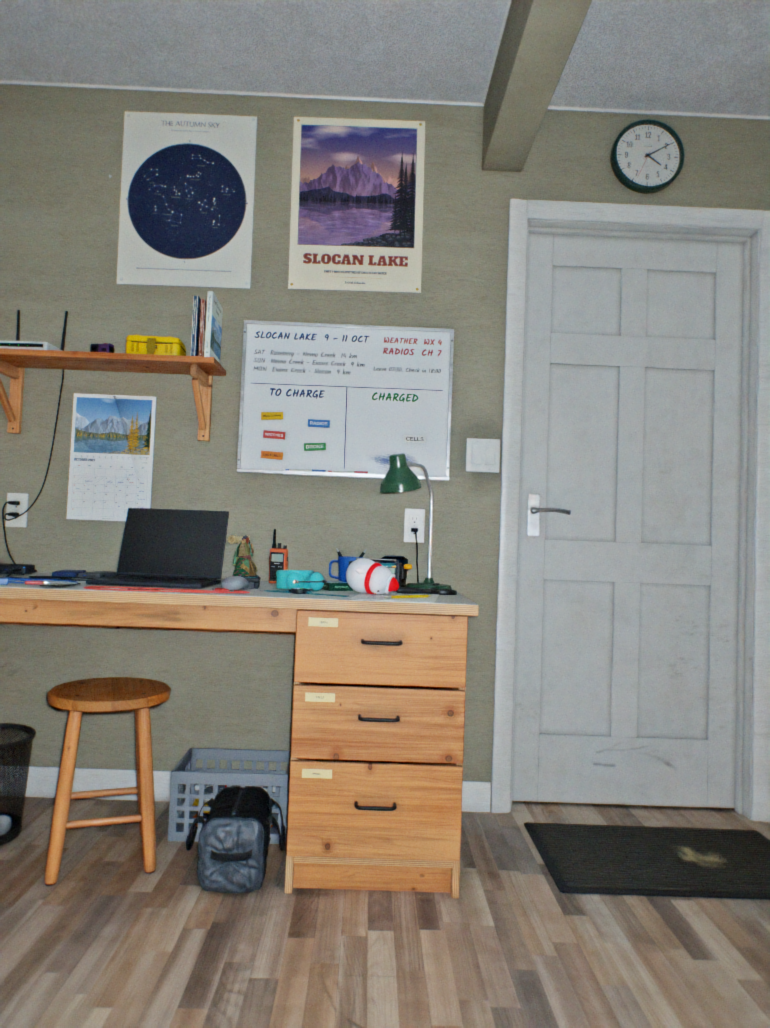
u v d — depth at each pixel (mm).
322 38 2244
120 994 1406
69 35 2275
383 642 1805
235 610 1862
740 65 2294
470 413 2499
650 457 2595
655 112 2554
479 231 2528
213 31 2231
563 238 2612
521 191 2537
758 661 2466
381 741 1830
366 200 2524
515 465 2482
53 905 1725
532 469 2573
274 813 2332
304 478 2480
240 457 2464
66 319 2422
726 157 2554
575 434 2595
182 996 1407
